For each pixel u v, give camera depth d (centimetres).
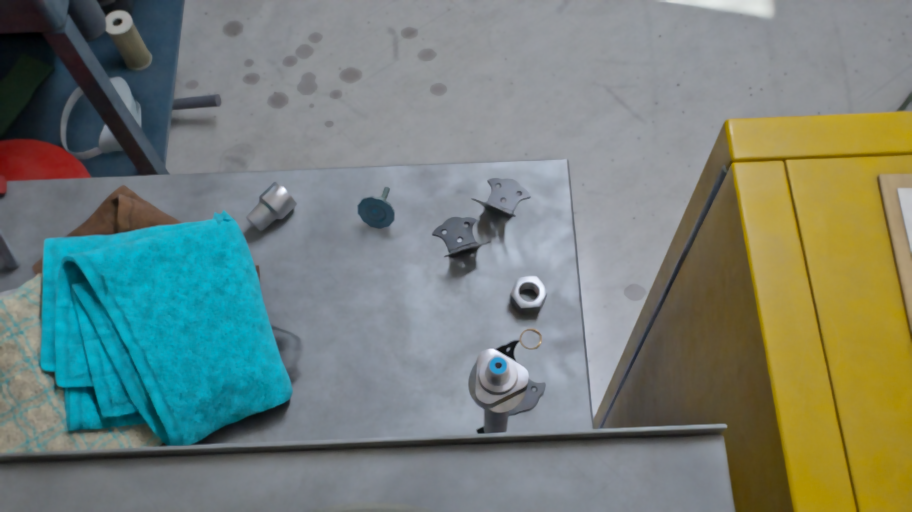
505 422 58.7
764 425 58.8
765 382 58.2
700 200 73.2
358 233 86.5
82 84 143.8
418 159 194.0
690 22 207.6
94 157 175.2
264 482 37.2
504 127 196.9
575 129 196.4
